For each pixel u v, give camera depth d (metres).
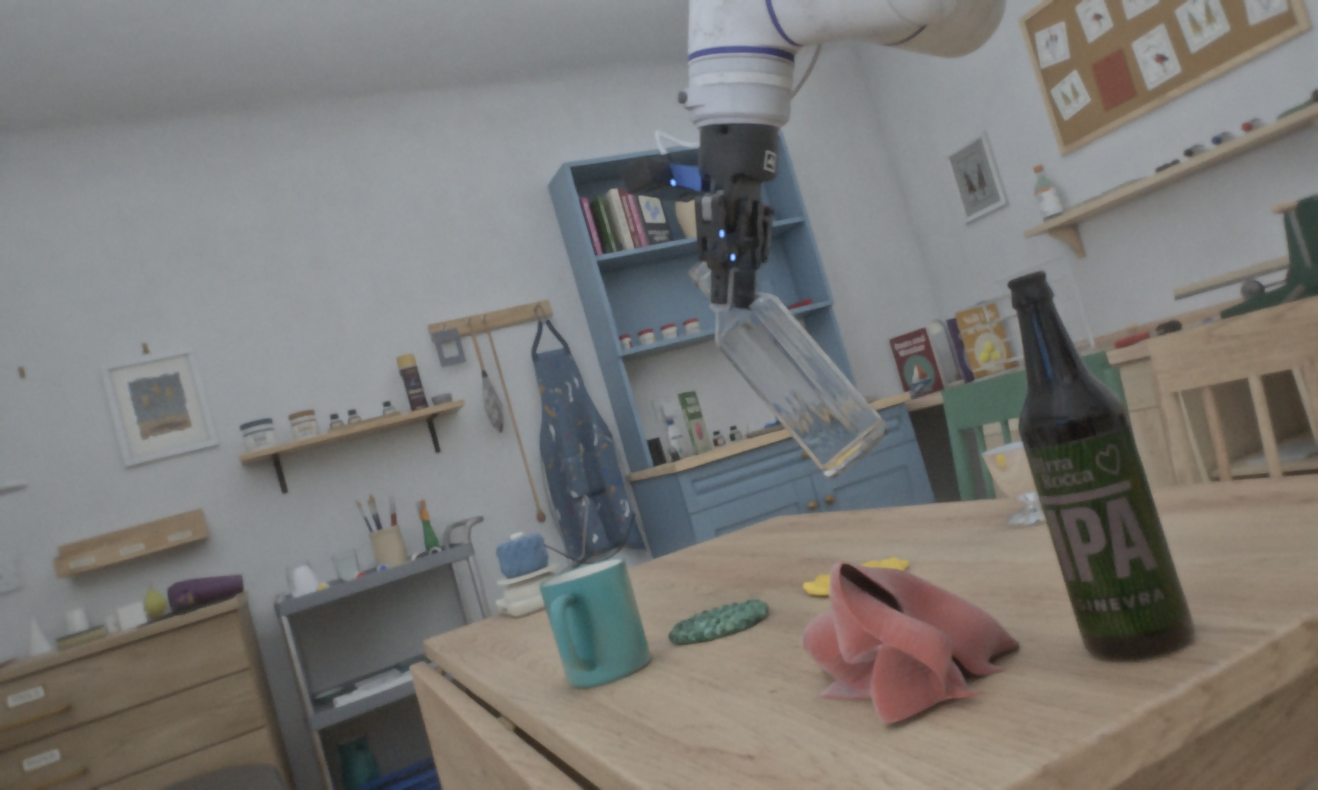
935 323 3.907
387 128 3.269
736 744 0.559
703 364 3.604
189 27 2.531
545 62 3.385
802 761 0.502
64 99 2.701
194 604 2.300
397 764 2.955
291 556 2.932
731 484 3.076
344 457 3.040
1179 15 2.807
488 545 3.175
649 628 0.999
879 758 0.476
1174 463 1.239
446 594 3.096
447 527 3.082
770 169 0.851
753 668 0.717
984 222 3.725
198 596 2.647
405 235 3.234
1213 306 2.928
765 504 3.105
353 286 3.138
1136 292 3.185
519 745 0.806
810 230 3.629
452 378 3.218
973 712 0.500
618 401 3.347
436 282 3.250
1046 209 3.312
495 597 3.157
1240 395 2.591
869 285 3.971
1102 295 3.310
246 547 2.887
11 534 2.658
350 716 2.523
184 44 2.604
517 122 3.464
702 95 0.836
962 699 0.524
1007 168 3.555
